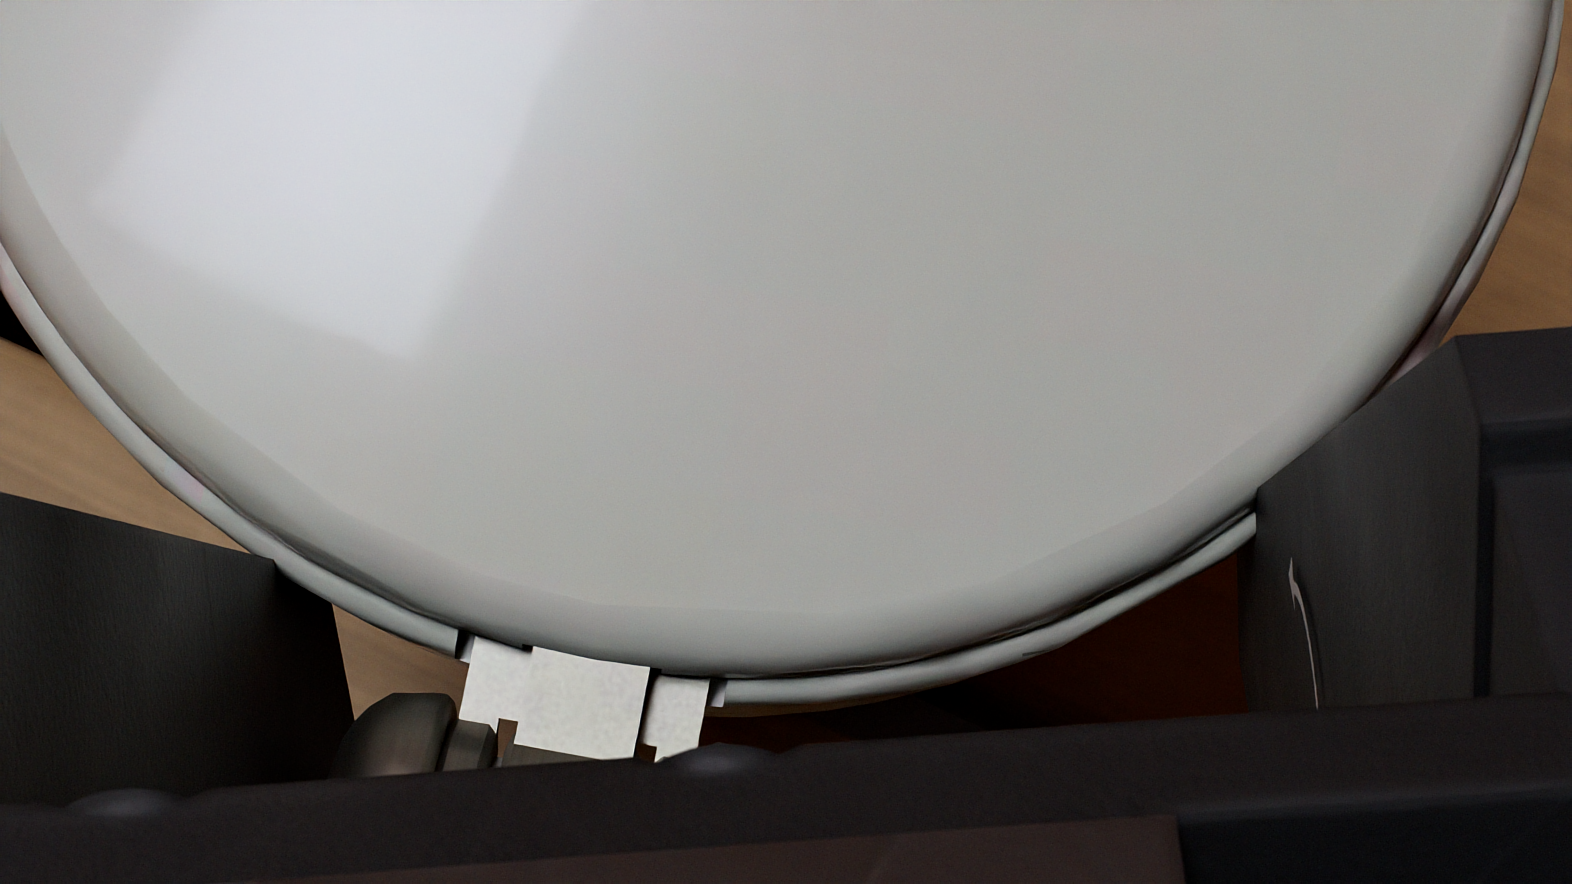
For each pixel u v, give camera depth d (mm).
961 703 347
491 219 189
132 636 157
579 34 190
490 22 190
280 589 193
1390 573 138
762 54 190
